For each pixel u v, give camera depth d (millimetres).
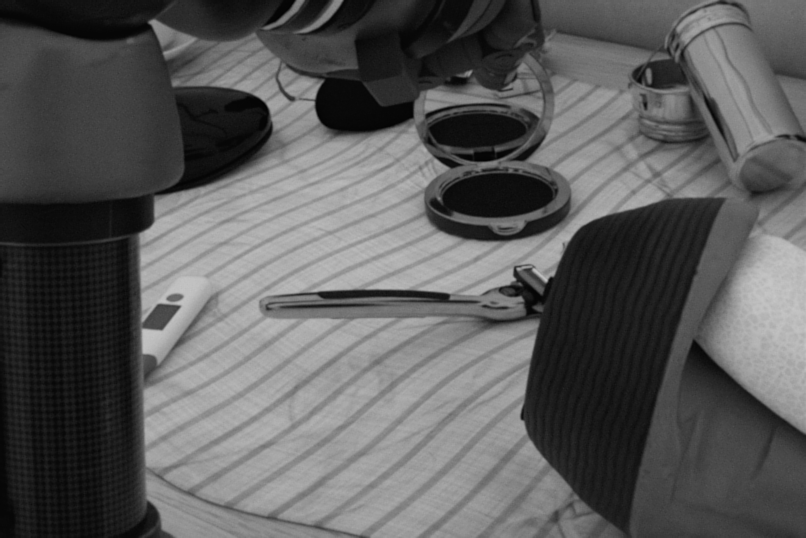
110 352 424
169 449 614
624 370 479
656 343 473
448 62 556
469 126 818
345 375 657
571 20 1022
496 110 815
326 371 661
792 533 498
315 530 564
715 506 495
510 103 814
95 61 390
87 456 425
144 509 449
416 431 616
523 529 553
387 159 856
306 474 593
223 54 1030
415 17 481
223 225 795
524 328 682
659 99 835
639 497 496
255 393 649
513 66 598
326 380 654
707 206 487
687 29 804
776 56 937
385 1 471
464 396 636
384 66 483
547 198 781
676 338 469
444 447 604
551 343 498
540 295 689
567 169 828
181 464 604
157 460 608
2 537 431
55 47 385
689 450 489
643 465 487
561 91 927
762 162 763
